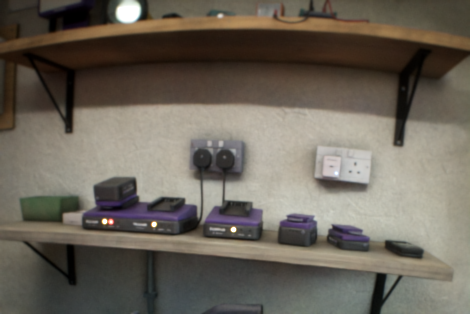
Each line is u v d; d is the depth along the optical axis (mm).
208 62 997
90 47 843
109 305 1269
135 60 976
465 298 1087
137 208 964
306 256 824
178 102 1043
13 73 1062
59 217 1067
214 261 1170
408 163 1003
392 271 805
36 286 1294
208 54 924
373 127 989
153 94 1045
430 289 1097
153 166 1110
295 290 1160
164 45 853
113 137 1099
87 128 1101
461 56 717
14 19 1016
